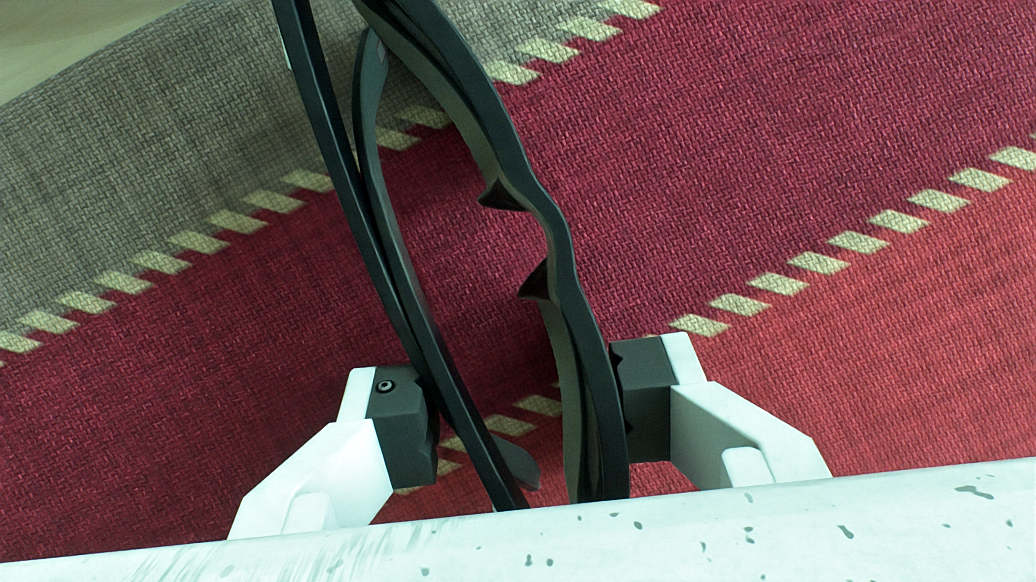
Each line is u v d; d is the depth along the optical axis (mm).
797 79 158
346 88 158
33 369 166
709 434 115
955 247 161
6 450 168
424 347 127
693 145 160
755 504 87
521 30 157
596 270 163
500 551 85
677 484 167
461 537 88
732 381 165
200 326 165
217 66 158
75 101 158
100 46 160
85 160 160
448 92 155
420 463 129
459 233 162
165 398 167
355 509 122
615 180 161
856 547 80
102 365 166
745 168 160
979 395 165
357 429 120
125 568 90
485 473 125
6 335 165
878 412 165
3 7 159
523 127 159
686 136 160
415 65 156
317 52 124
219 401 166
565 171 160
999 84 158
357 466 121
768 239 162
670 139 160
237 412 167
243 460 168
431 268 163
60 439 168
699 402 115
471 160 160
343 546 89
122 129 159
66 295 164
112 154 160
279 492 108
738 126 159
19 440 168
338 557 87
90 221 162
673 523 85
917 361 164
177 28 157
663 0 156
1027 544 78
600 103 159
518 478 151
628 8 156
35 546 170
